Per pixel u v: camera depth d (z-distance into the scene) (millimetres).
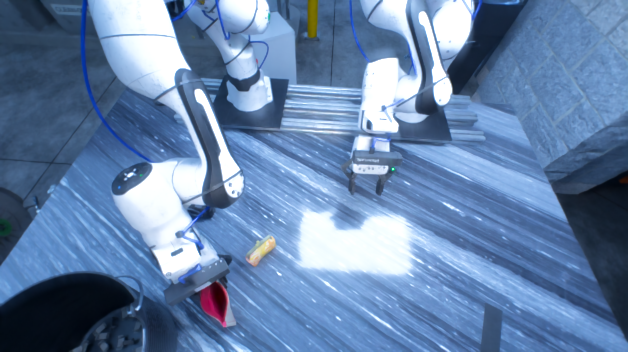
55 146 1979
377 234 782
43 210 800
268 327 646
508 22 1754
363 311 669
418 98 583
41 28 2614
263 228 784
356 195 852
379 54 2716
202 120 420
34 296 494
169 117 1022
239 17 675
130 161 905
